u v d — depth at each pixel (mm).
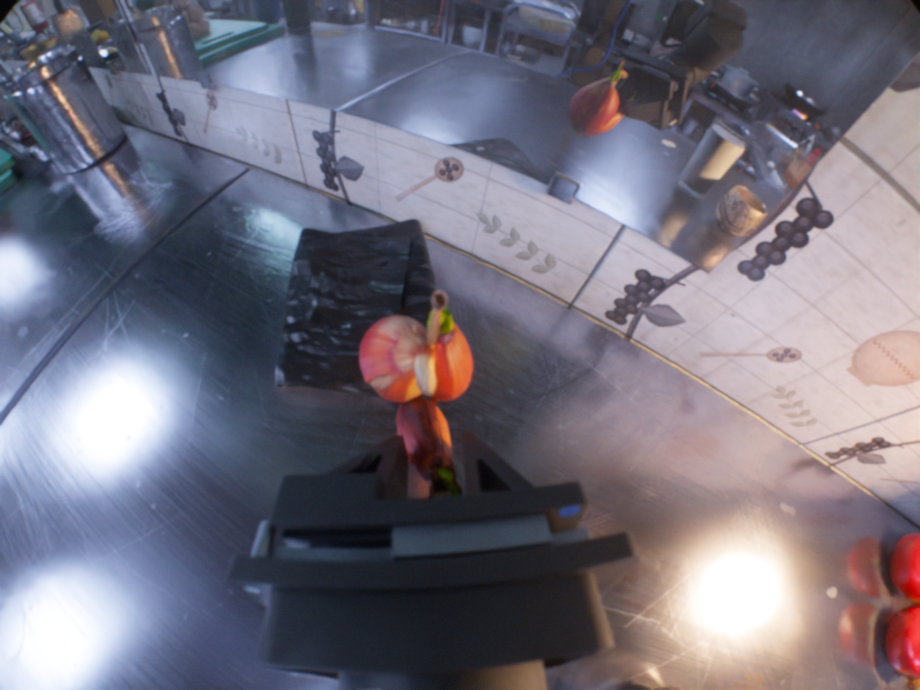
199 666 162
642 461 282
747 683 193
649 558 243
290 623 61
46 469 193
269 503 227
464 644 59
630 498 265
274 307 300
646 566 240
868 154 119
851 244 161
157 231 324
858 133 115
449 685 54
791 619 221
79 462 204
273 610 63
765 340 265
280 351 265
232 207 353
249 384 265
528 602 66
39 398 216
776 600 230
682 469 283
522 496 84
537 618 62
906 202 120
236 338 281
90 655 142
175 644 165
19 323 242
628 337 368
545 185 268
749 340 276
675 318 309
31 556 159
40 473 190
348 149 328
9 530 161
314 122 312
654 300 306
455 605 66
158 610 173
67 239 302
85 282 280
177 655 161
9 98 224
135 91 372
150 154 392
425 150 292
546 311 339
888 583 239
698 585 235
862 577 243
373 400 276
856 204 142
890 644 190
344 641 59
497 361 307
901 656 173
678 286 279
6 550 153
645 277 292
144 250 310
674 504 267
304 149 353
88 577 168
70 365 238
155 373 253
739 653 206
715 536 256
